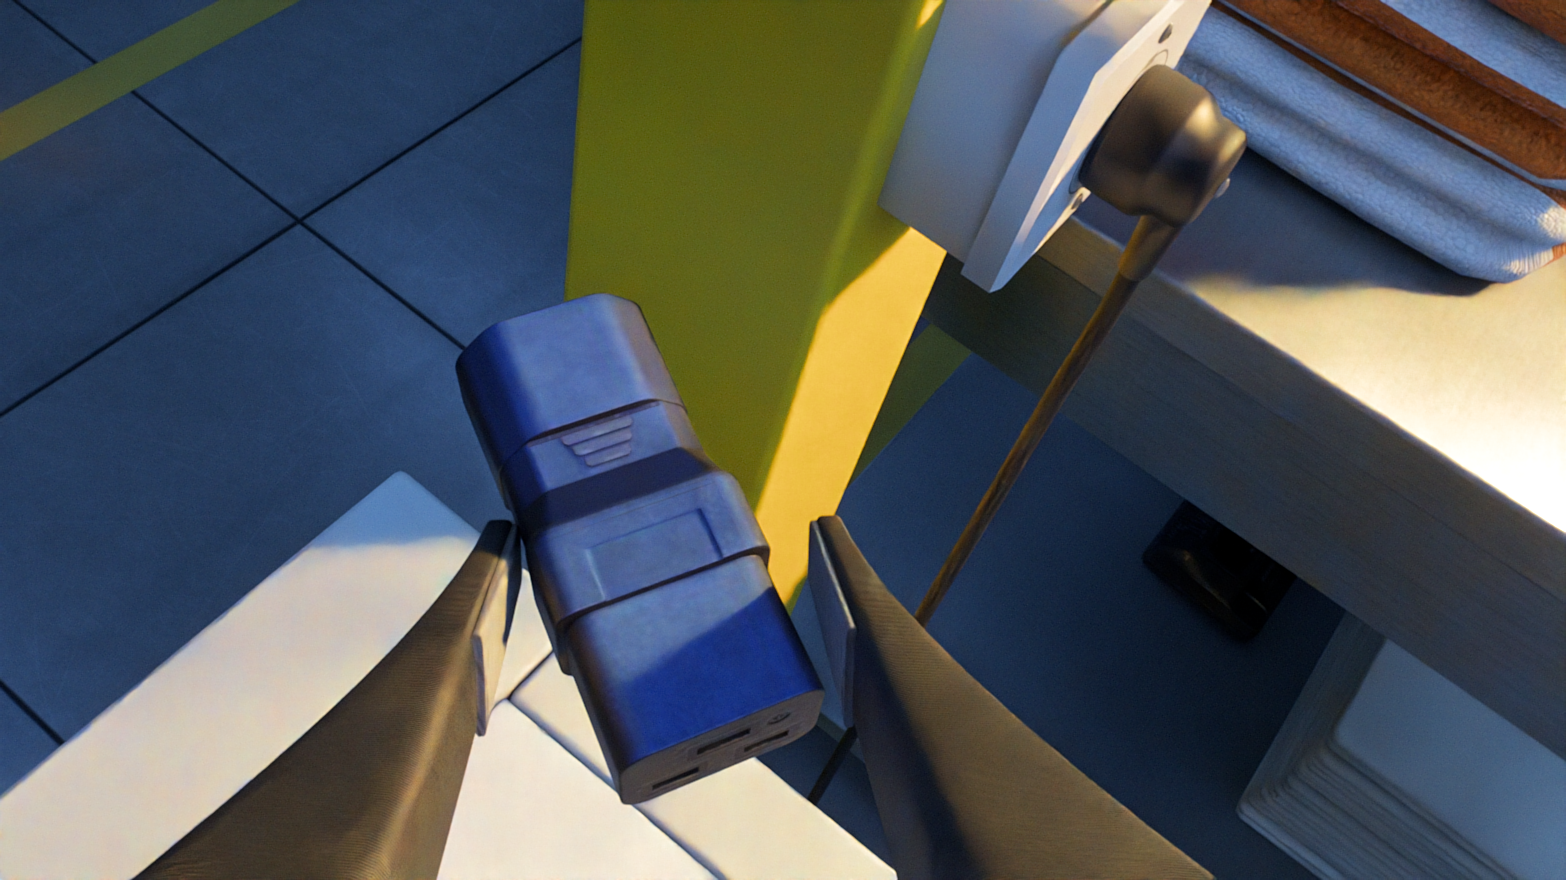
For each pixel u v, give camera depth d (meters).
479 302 1.644
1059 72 0.299
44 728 1.271
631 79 0.377
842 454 0.558
